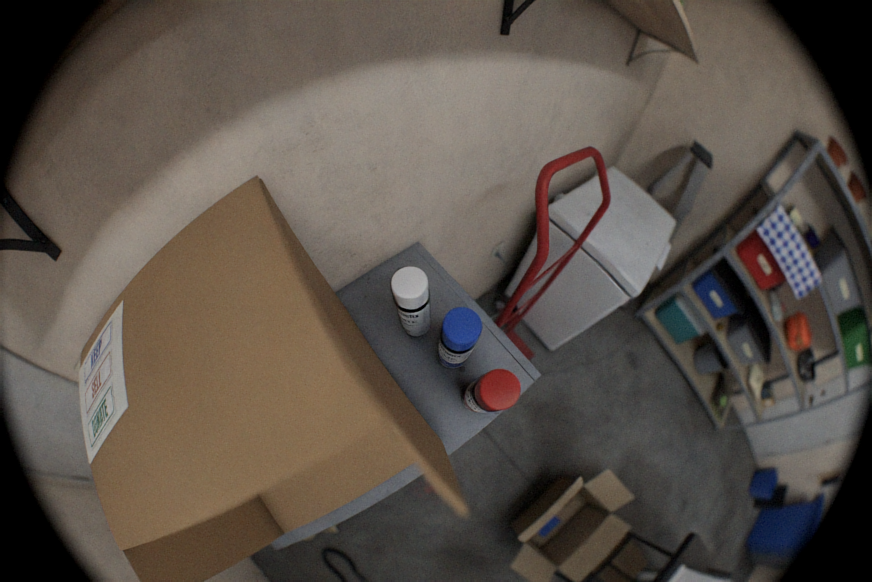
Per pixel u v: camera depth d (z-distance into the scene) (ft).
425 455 0.485
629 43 1.379
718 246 3.249
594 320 3.210
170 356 0.455
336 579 2.508
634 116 3.223
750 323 2.357
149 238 0.657
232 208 0.710
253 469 0.362
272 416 0.422
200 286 0.560
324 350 0.494
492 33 0.938
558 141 2.411
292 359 0.481
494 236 3.384
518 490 3.560
